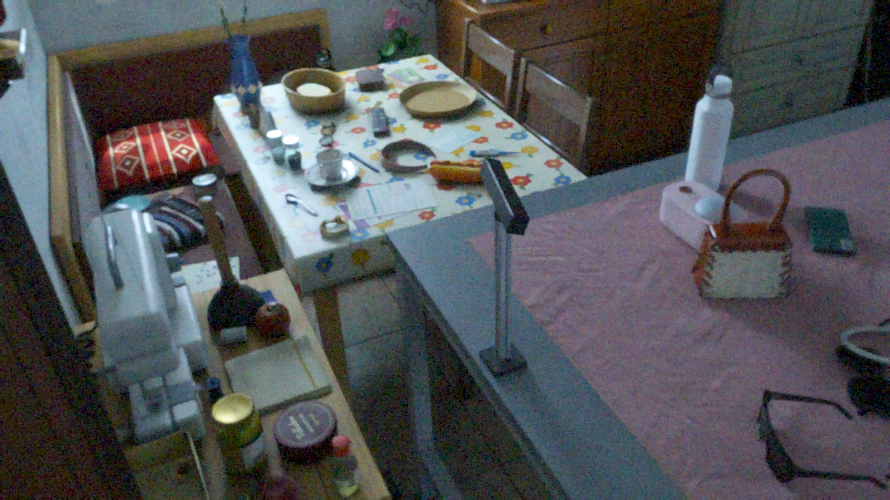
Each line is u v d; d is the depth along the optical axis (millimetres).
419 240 1540
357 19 3012
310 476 1181
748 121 3527
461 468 2111
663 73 3265
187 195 2519
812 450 1060
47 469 660
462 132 2164
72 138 2155
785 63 3429
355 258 1738
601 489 1022
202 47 2766
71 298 1710
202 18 2768
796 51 3424
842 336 1223
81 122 2560
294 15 2868
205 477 1188
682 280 1393
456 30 2984
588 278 1410
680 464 1049
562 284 1398
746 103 3461
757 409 1127
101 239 1282
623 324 1298
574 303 1351
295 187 1941
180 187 2567
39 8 2538
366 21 3032
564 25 2931
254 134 2212
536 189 1883
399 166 1972
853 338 1246
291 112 2332
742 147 1816
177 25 2745
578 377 1199
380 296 2772
